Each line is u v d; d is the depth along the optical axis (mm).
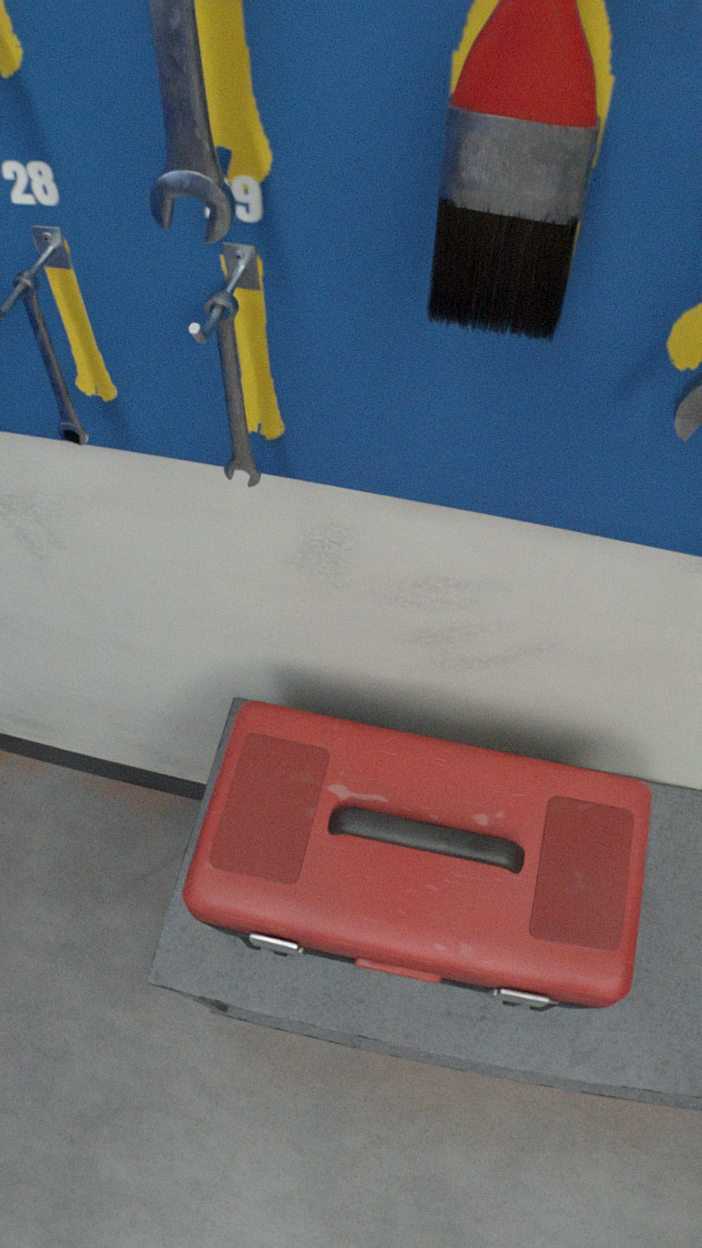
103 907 1229
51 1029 1140
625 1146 1066
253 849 667
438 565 608
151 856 1268
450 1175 1053
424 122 309
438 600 649
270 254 383
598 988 618
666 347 377
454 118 264
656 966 762
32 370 489
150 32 294
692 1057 720
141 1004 1162
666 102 278
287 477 529
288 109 316
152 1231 1010
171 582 719
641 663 661
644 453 440
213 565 679
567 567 575
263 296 406
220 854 665
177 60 267
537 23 231
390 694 814
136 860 1265
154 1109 1092
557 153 265
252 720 723
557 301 317
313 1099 1103
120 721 1068
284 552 639
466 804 688
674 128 286
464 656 716
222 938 776
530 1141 1073
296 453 506
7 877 1247
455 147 273
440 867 663
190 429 508
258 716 724
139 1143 1068
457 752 710
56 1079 1106
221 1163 1058
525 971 625
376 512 570
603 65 272
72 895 1237
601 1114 1089
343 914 645
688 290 347
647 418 418
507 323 333
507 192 282
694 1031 731
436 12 269
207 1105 1096
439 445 473
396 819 663
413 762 705
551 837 672
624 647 647
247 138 331
